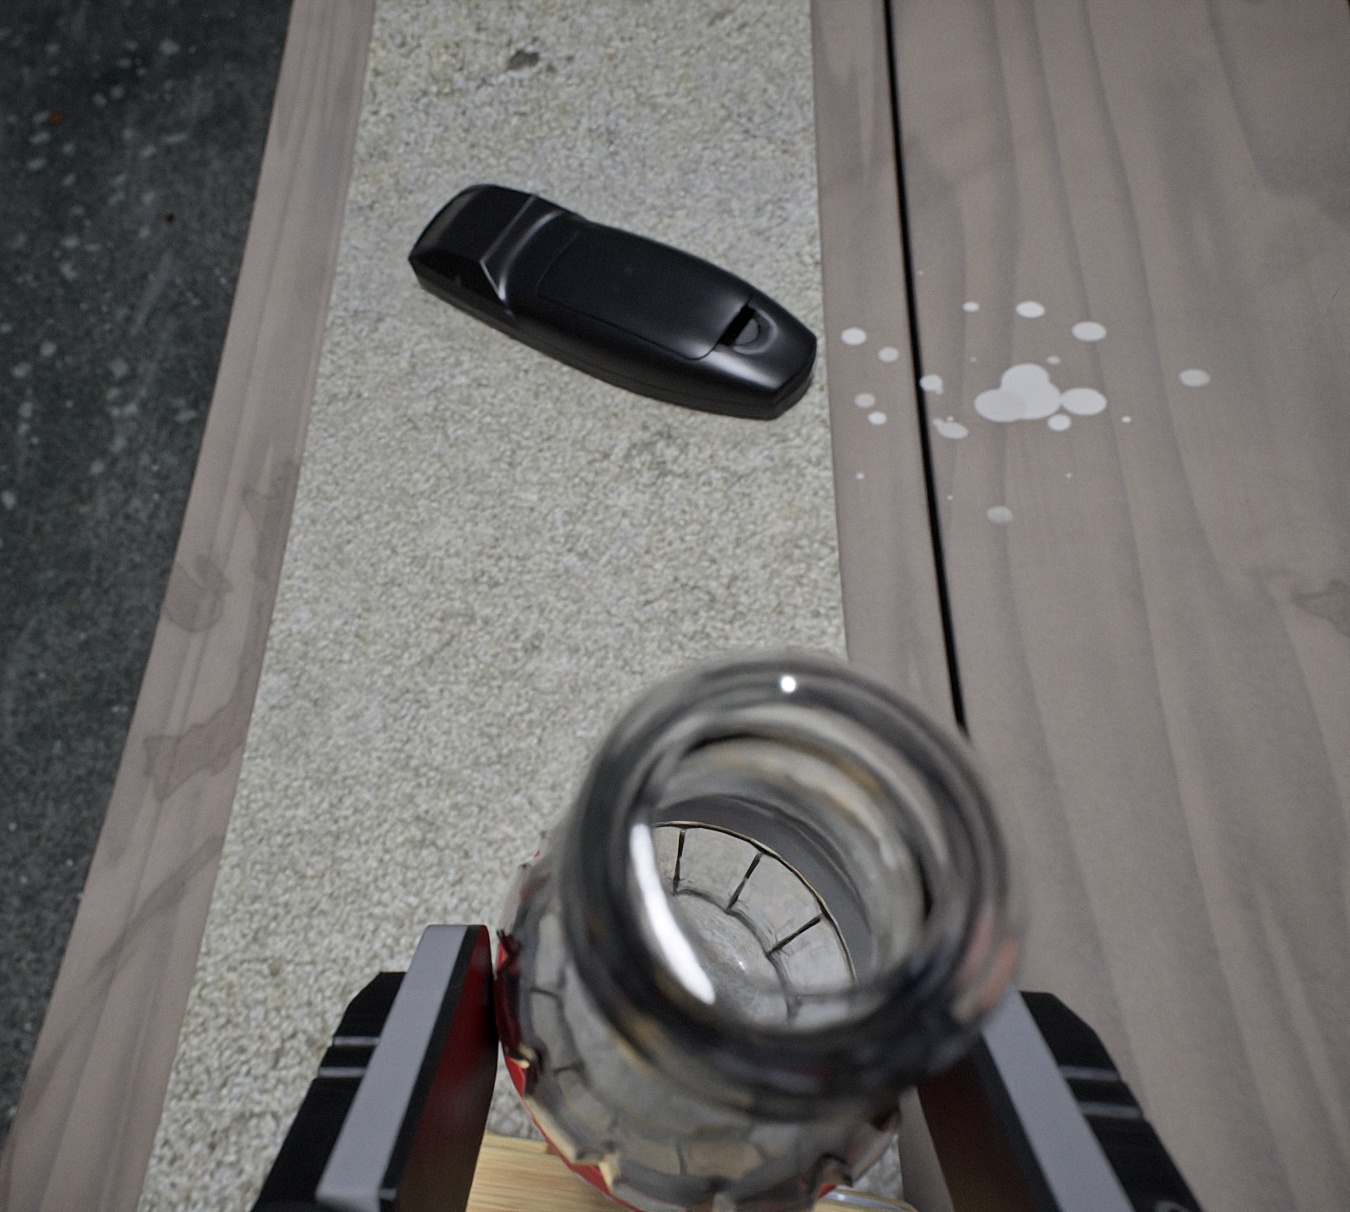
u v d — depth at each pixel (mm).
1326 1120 247
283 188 483
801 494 347
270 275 460
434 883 316
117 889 342
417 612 362
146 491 1447
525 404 393
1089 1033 98
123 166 1776
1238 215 357
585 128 452
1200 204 362
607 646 339
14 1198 306
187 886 337
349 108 497
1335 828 271
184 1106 304
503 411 394
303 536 390
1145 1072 257
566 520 365
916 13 435
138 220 1708
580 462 375
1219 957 264
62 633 1366
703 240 409
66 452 1514
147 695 374
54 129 1858
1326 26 382
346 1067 99
